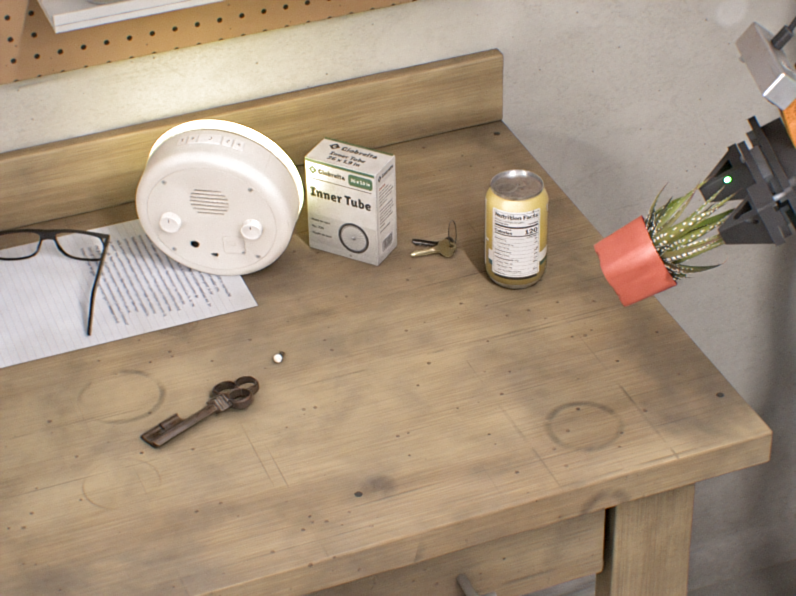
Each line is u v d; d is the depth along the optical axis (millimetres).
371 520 1888
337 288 2190
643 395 2031
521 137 2522
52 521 1895
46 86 2242
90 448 1980
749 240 1720
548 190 2340
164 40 2240
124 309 2165
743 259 2773
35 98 2245
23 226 2298
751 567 3123
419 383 2053
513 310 2151
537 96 2498
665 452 1959
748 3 2543
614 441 1974
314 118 2365
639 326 2124
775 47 1677
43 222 2305
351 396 2038
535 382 2051
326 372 2071
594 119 2550
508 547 2006
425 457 1960
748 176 1769
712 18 2535
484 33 2420
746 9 2547
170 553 1857
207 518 1895
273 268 2223
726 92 2606
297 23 2291
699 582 3096
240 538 1871
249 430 1998
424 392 2041
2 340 2124
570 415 2007
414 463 1953
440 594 2005
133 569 1841
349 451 1969
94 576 1834
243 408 2026
